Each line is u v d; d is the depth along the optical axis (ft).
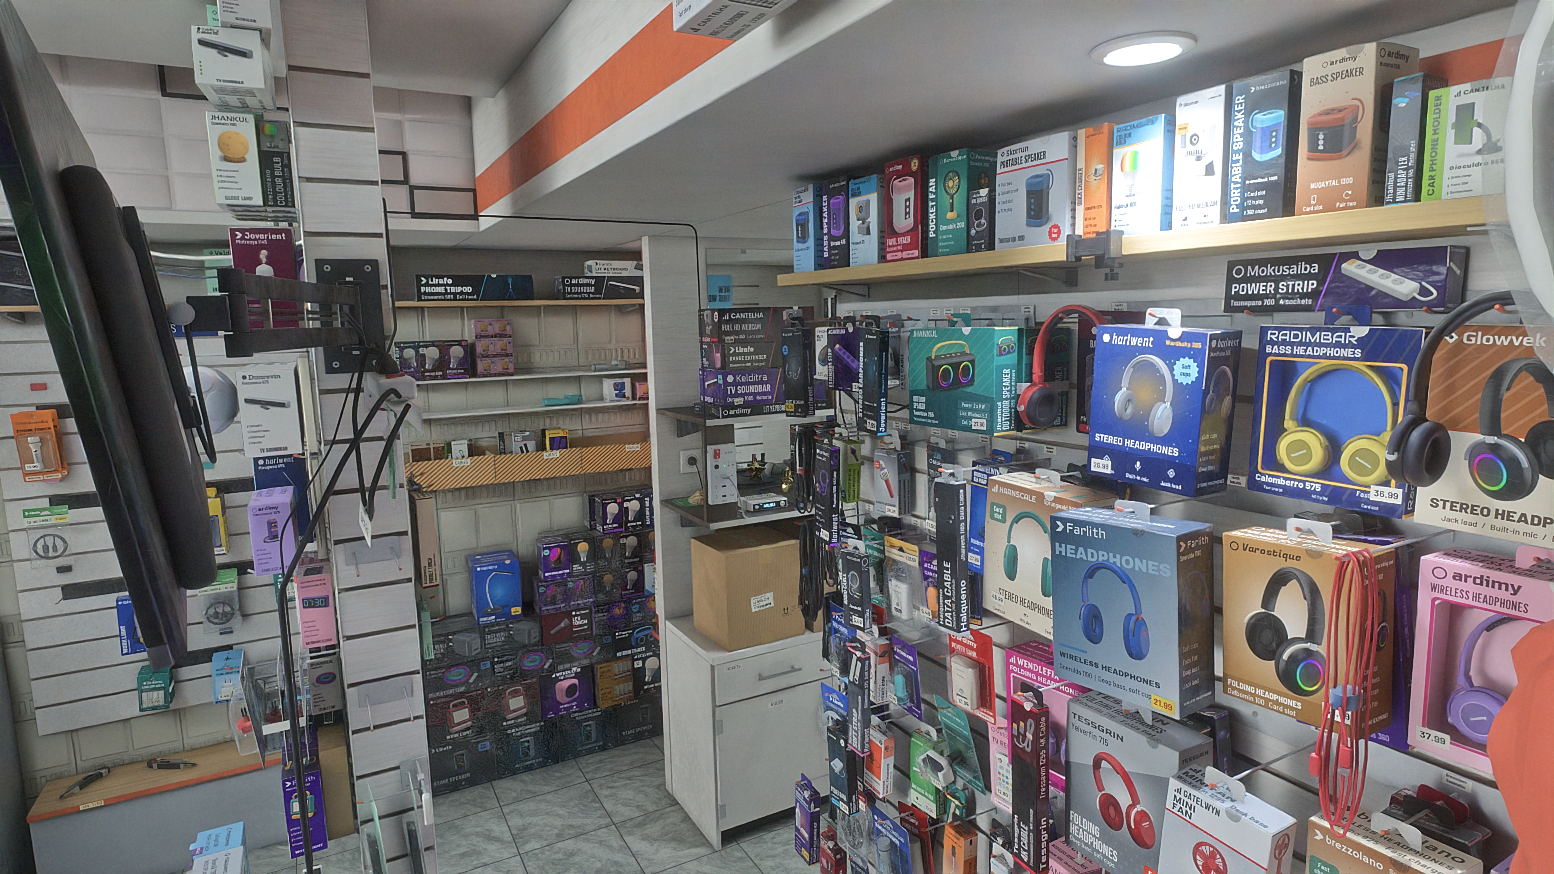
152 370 2.451
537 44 6.238
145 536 2.153
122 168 7.394
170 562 2.439
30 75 2.280
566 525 11.810
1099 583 3.447
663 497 10.112
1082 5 2.688
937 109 4.013
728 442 8.958
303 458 5.973
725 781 9.338
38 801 8.868
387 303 5.485
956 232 4.565
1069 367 4.534
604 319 11.767
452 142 8.650
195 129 7.607
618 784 10.861
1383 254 3.041
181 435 2.732
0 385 8.692
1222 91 3.192
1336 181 2.856
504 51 6.389
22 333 8.734
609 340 11.833
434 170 8.597
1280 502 3.584
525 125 6.760
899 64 3.277
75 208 2.313
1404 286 2.984
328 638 5.678
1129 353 3.507
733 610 9.193
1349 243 3.171
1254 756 3.795
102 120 7.285
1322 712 2.979
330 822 5.676
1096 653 3.491
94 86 7.236
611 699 11.604
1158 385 3.408
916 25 2.838
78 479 9.082
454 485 10.492
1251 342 3.646
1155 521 3.373
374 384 4.472
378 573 5.629
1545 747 1.241
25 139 1.947
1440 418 2.805
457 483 10.507
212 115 5.056
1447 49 2.944
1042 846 3.995
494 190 8.001
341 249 5.325
